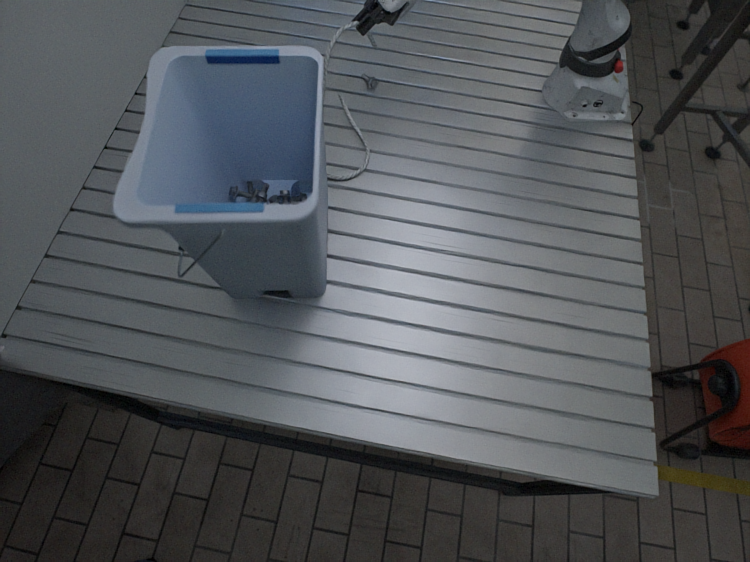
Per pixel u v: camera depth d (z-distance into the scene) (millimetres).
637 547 1525
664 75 2502
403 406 833
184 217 588
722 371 1335
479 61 1220
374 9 979
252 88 771
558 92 1128
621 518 1561
